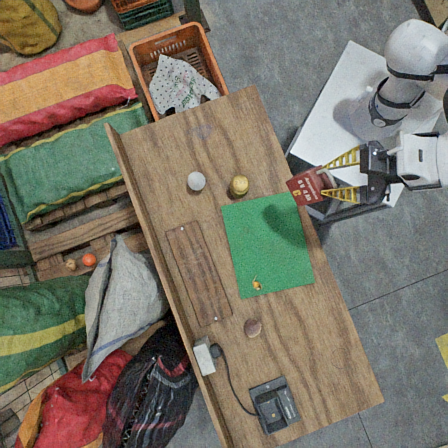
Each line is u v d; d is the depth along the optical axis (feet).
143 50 4.895
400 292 6.029
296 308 3.222
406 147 1.581
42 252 5.594
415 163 1.591
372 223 6.141
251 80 6.380
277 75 6.392
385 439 5.797
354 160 2.062
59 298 3.917
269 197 3.304
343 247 6.098
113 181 5.347
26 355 3.389
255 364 3.172
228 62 6.411
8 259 5.165
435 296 6.025
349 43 3.638
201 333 3.196
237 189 3.006
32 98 5.306
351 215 4.551
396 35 2.393
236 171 3.342
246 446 3.105
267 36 6.463
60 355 3.991
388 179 1.848
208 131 3.378
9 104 5.308
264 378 3.161
